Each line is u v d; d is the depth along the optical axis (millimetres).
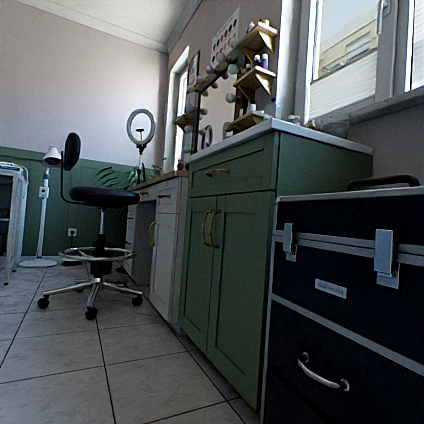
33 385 849
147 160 3281
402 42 990
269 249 715
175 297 1262
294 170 749
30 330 1221
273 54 1472
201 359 1078
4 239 2366
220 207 954
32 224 2752
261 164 769
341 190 839
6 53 2640
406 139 837
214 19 2217
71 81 2899
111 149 3091
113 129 3099
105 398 814
